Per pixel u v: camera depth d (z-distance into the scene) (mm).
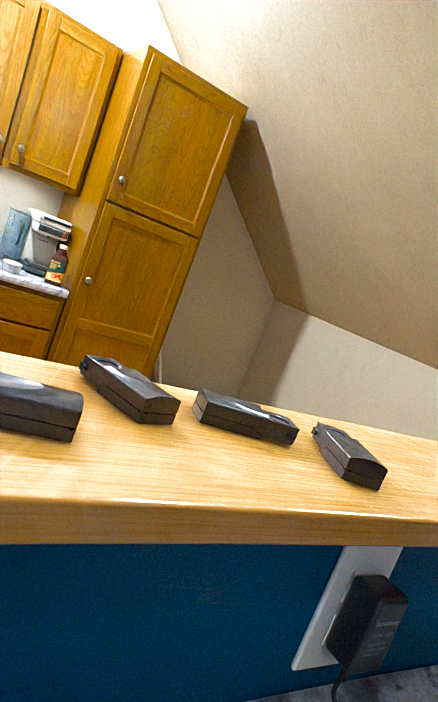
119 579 317
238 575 369
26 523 231
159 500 268
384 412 3205
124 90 2712
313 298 3677
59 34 2628
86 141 2835
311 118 2594
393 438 634
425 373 3045
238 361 4246
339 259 3122
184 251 2987
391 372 3224
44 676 313
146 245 2868
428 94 1995
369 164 2456
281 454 413
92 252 2731
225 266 3892
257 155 3180
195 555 342
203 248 3754
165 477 295
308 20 2257
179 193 2864
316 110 2533
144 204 2783
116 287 2863
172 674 368
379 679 504
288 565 392
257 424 423
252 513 301
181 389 486
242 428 421
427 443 684
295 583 404
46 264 2956
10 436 275
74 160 2836
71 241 2901
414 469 527
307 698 445
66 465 267
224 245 3830
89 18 2957
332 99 2406
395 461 529
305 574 406
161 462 313
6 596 282
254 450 397
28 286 2630
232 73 2905
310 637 427
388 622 414
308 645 429
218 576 359
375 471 413
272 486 342
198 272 3797
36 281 2661
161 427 369
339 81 2310
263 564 378
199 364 4067
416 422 3026
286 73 2553
